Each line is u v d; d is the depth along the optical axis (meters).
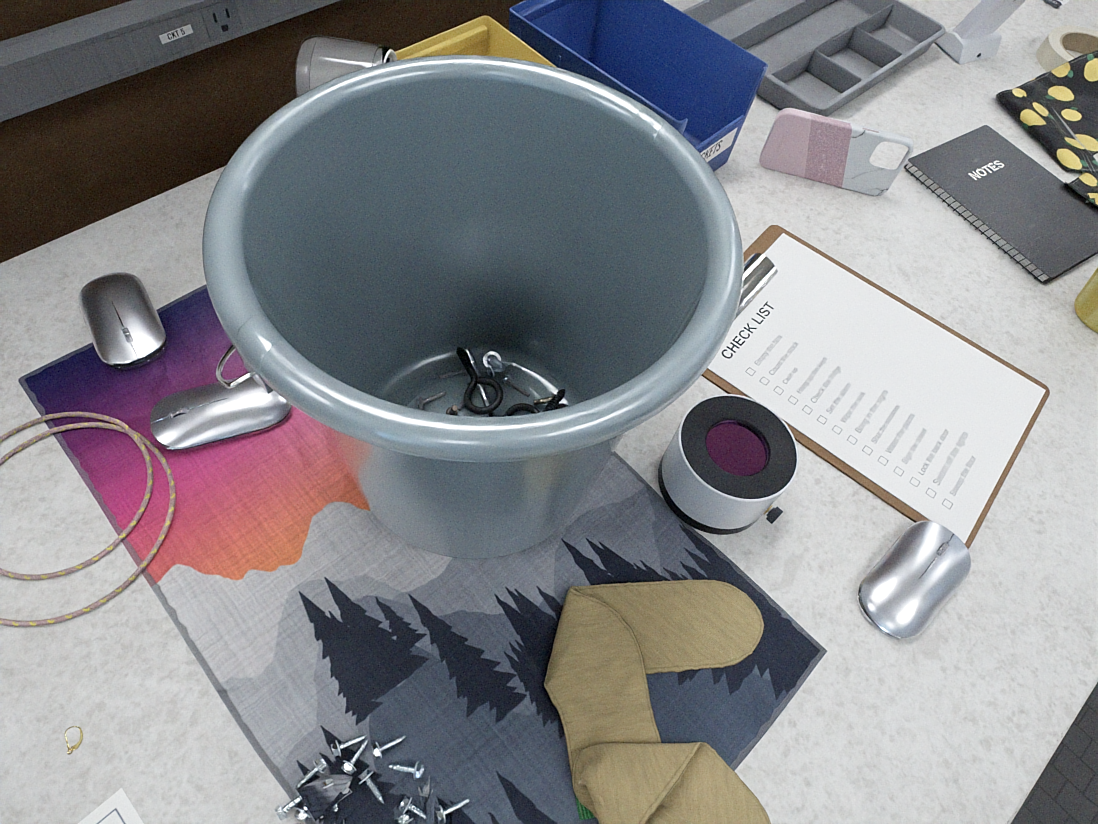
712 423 0.573
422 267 0.570
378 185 0.491
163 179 0.813
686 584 0.567
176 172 0.818
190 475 0.580
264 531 0.561
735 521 0.570
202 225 0.720
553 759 0.495
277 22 0.708
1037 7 1.093
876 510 0.620
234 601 0.531
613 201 0.489
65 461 0.578
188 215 0.726
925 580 0.567
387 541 0.566
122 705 0.490
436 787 0.480
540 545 0.575
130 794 0.464
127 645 0.510
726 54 0.763
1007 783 0.515
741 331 0.705
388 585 0.548
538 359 0.655
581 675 0.518
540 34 0.735
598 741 0.501
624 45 0.850
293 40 0.806
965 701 0.542
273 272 0.419
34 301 0.655
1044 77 0.981
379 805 0.472
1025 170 0.865
